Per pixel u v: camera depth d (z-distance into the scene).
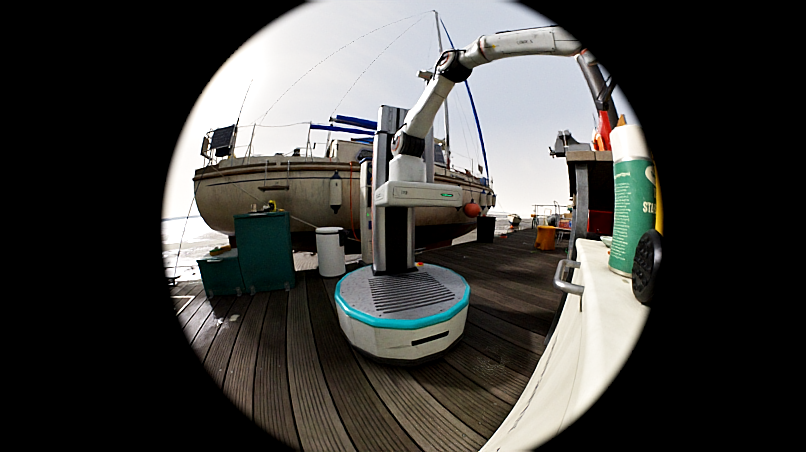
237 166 1.193
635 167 0.068
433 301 0.573
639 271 0.052
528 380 0.352
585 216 0.400
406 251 0.858
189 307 0.368
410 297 0.600
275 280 0.950
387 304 0.546
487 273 1.467
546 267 1.474
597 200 0.711
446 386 0.406
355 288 0.654
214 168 1.010
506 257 1.961
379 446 0.186
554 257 1.798
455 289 0.663
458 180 3.001
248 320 0.555
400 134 0.556
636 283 0.053
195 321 0.320
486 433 0.205
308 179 1.680
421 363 0.485
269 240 0.915
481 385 0.389
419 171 0.585
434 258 1.999
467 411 0.295
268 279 0.915
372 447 0.180
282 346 0.484
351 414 0.278
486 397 0.334
